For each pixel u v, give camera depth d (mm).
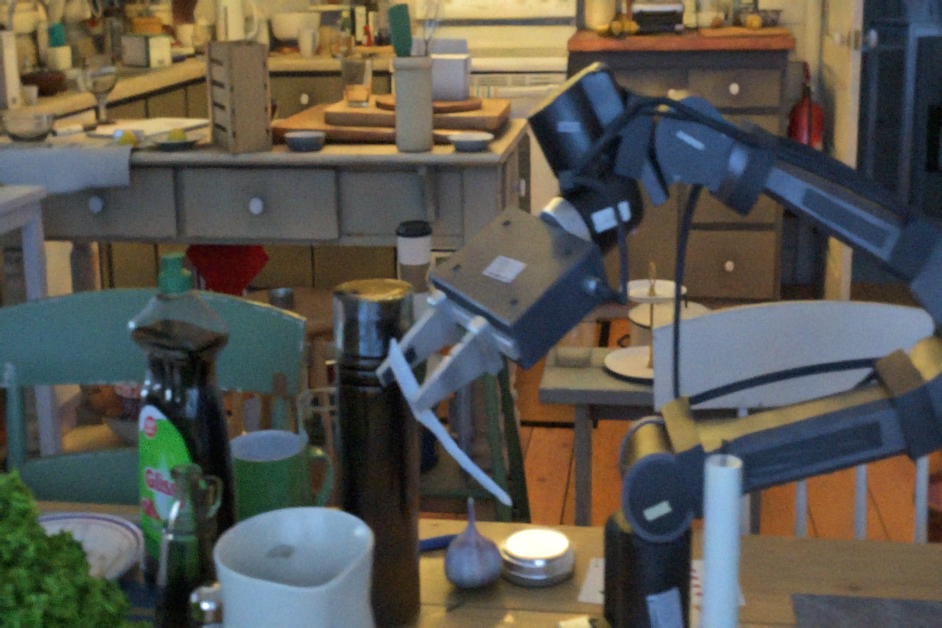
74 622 921
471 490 2992
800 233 5683
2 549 891
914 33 5821
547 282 895
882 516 3389
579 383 2690
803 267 5711
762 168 937
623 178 956
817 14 5484
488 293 920
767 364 1412
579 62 5030
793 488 3578
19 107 3658
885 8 9186
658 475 978
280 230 2951
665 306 3583
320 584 841
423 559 1252
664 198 957
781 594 1168
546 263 915
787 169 945
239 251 3464
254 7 5641
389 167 2901
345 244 2954
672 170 941
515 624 1126
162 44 5007
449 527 1321
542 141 958
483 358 905
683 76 4978
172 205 2980
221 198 2958
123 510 1379
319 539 835
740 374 1412
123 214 3004
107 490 1537
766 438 983
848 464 982
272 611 740
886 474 3659
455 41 3089
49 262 3874
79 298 1538
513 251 948
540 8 5508
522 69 5010
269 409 3003
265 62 2791
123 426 3215
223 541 792
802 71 5560
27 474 1541
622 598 1030
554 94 971
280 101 5288
